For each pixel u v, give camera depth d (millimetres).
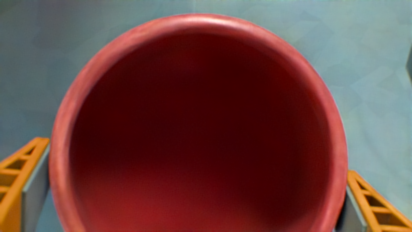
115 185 321
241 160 328
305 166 296
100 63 247
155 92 322
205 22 250
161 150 326
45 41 322
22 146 367
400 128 537
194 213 326
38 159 248
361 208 239
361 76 562
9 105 346
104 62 247
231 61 303
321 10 597
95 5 320
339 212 254
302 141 297
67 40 326
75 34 325
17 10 308
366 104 548
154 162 325
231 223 324
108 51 248
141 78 314
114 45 248
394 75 563
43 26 316
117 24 334
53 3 310
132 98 319
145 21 345
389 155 524
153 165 325
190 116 327
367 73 563
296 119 295
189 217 326
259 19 591
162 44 274
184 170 327
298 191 302
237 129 327
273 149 321
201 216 326
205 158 327
